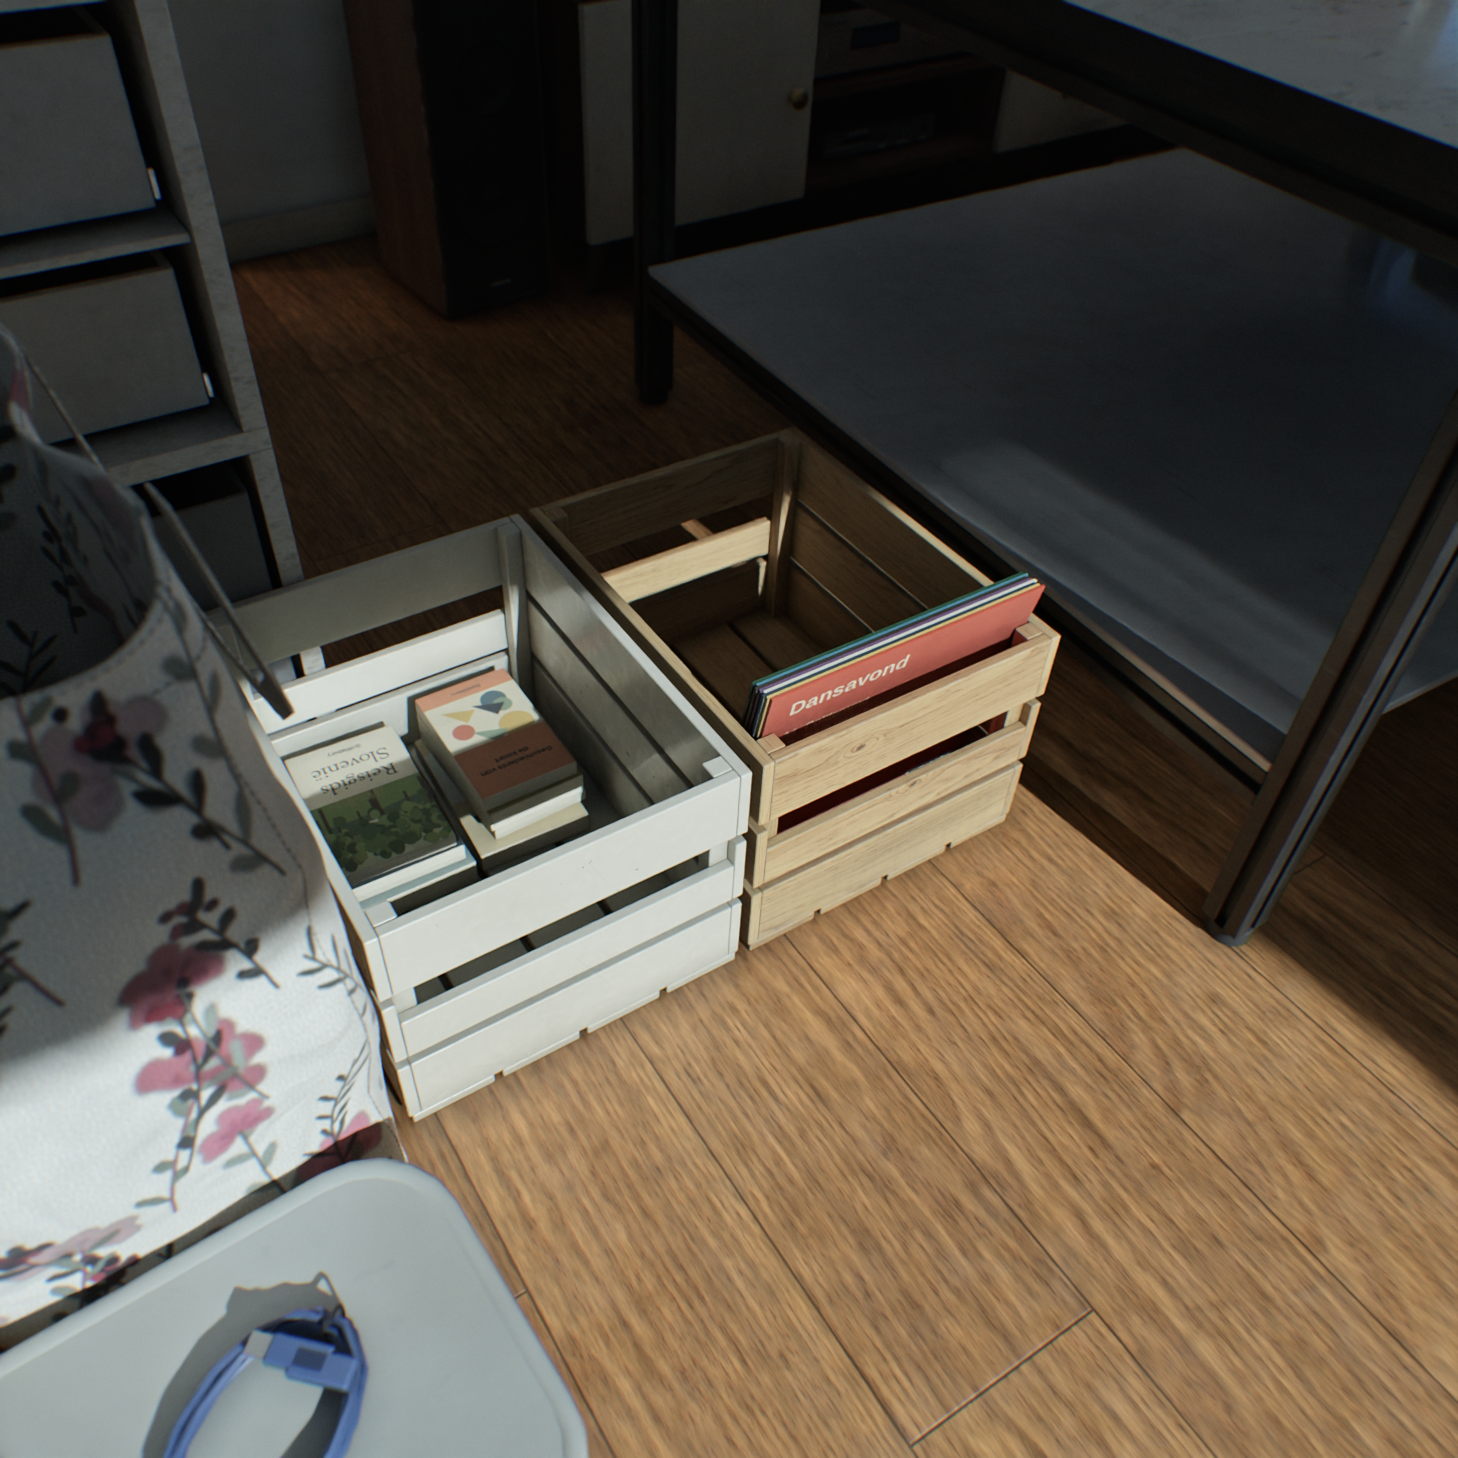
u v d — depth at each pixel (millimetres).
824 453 1451
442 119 2006
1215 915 1286
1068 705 1552
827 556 1512
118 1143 632
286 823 626
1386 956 1290
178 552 1161
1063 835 1397
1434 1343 1013
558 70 2067
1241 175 2215
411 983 999
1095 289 1865
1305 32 1008
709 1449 943
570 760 1323
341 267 2381
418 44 1920
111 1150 632
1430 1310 1032
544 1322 1005
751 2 2080
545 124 2173
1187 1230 1075
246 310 2244
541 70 2116
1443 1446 958
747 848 1177
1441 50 982
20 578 825
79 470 577
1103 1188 1100
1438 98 897
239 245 2366
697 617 1591
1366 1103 1168
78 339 1044
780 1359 990
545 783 1316
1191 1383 986
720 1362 987
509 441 1955
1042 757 1485
